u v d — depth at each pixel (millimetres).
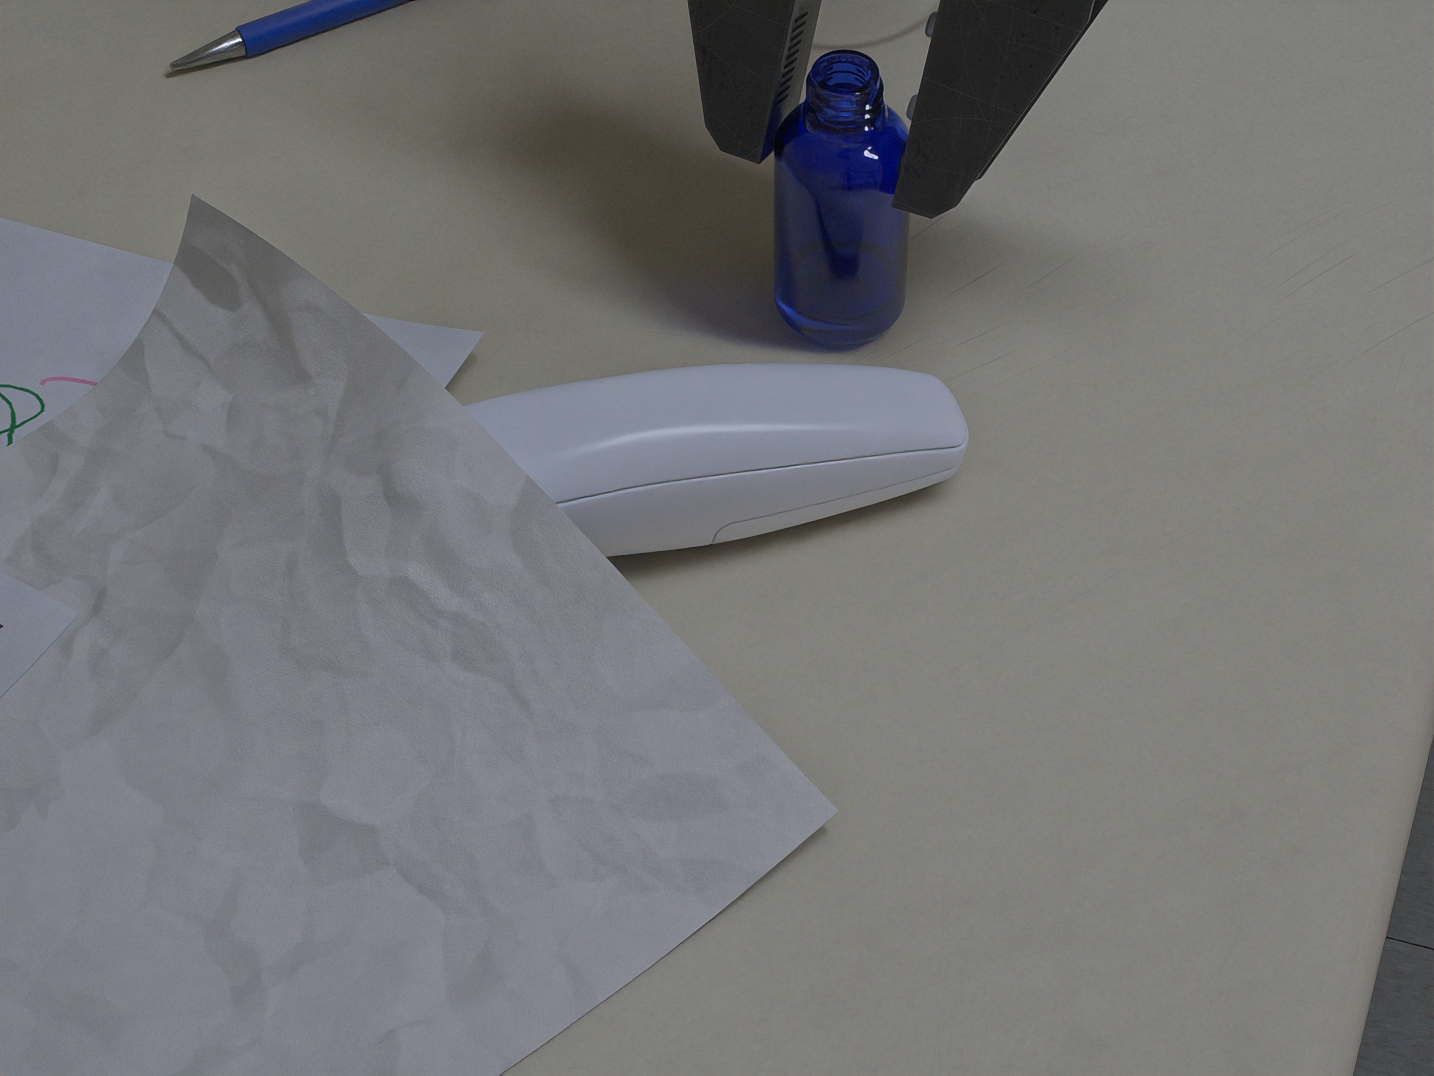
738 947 767
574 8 957
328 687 797
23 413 866
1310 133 924
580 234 903
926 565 834
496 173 917
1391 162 917
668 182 915
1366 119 927
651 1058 750
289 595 805
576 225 905
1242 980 761
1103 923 770
